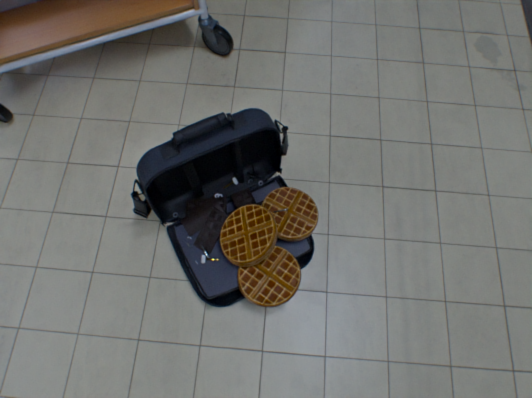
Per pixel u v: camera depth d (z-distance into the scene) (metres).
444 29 1.473
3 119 1.284
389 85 1.371
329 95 1.352
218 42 1.351
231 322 1.068
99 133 1.287
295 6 1.509
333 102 1.341
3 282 1.101
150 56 1.410
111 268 1.120
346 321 1.071
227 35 1.311
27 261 1.125
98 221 1.173
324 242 1.155
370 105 1.338
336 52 1.424
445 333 1.061
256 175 1.226
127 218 1.177
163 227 1.167
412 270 1.125
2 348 1.035
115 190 1.211
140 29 1.214
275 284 1.005
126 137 1.282
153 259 1.131
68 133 1.287
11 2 1.228
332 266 1.128
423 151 1.273
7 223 1.168
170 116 1.314
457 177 1.238
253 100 1.341
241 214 1.066
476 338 1.056
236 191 1.178
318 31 1.462
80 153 1.259
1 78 1.370
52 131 1.289
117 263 1.125
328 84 1.369
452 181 1.233
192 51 1.420
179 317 1.071
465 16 1.500
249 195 1.145
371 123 1.311
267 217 1.025
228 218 1.081
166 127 1.298
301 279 1.113
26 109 1.321
